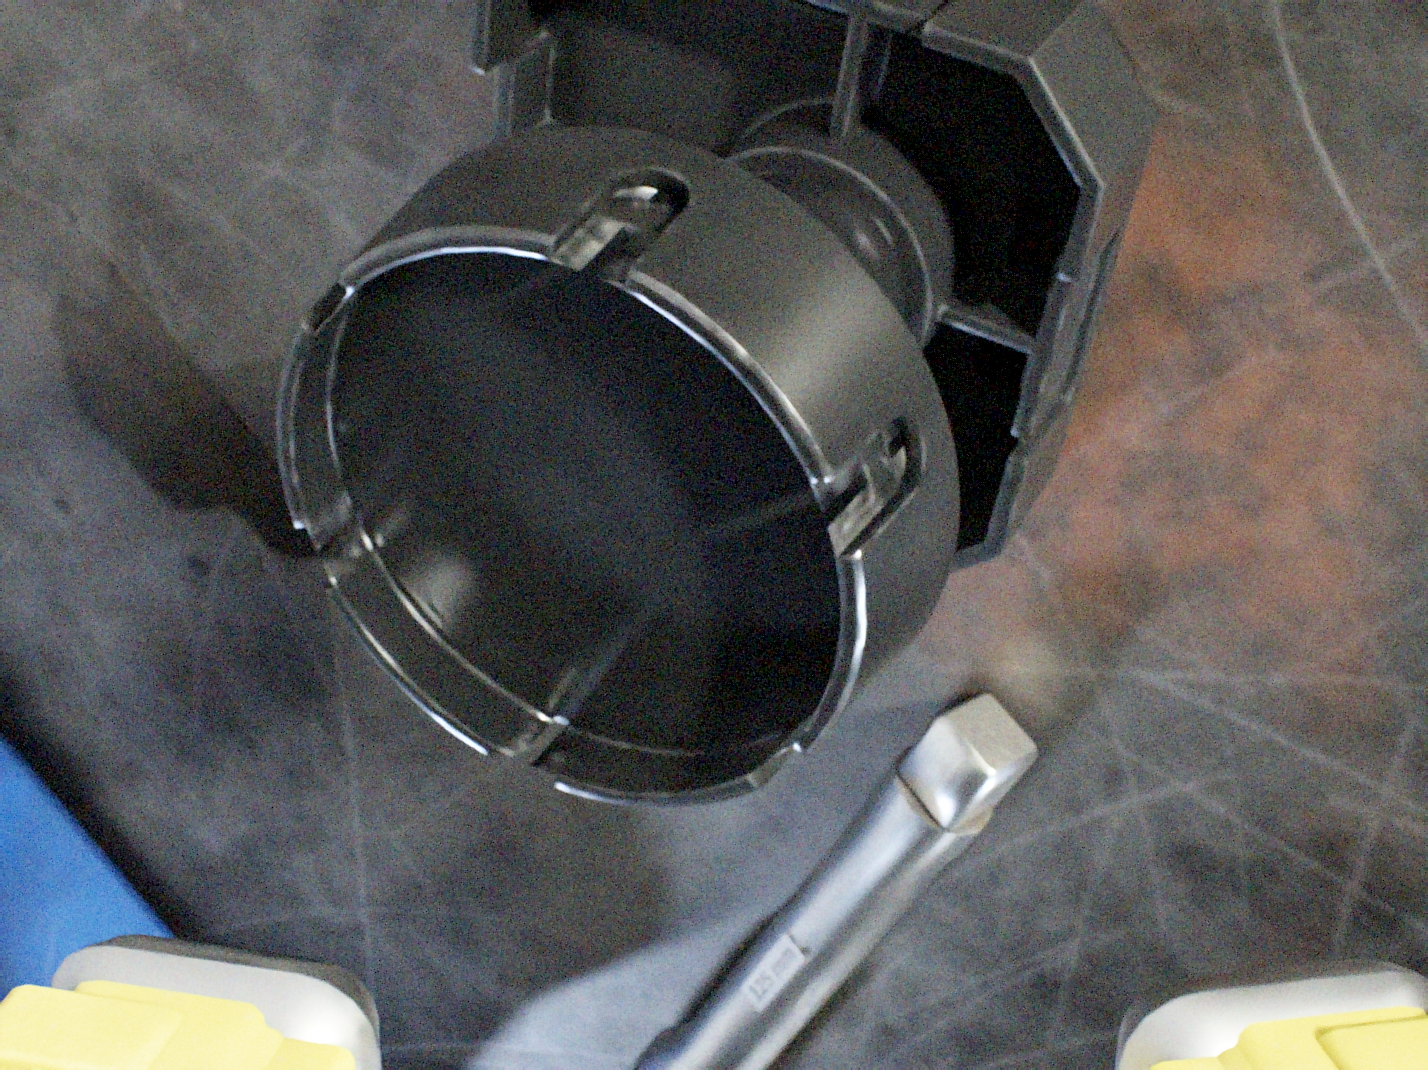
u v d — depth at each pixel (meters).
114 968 0.120
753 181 0.207
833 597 0.215
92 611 0.400
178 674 0.398
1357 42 0.239
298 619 0.374
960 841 0.313
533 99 0.279
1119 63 0.249
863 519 0.204
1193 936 0.321
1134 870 0.319
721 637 0.225
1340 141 0.246
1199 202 0.258
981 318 0.259
